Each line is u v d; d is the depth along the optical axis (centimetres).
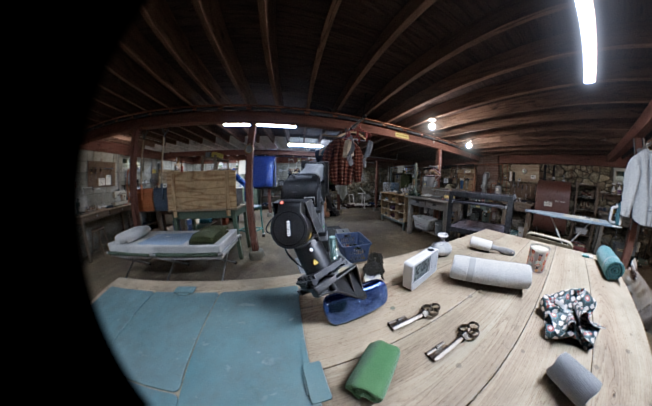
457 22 66.0
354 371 14.4
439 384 15.0
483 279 39.0
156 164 139.5
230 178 141.6
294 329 22.2
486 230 103.7
